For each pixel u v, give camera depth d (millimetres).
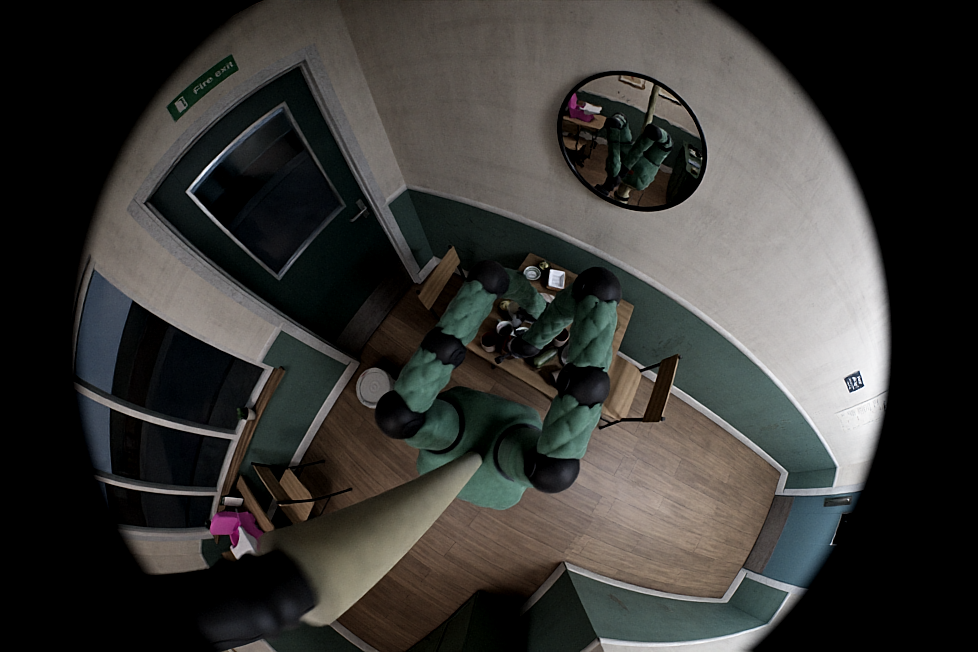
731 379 1045
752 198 367
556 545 1380
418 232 1899
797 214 234
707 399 1383
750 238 473
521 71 509
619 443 1610
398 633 1071
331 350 1680
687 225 664
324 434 1864
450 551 1438
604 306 412
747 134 223
